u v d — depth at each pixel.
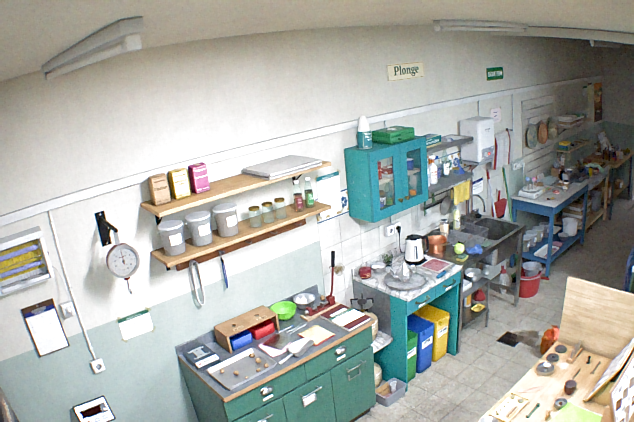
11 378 2.297
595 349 2.636
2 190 2.175
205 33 2.128
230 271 3.246
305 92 3.367
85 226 2.549
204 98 2.893
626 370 2.019
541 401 2.349
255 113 3.146
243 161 3.157
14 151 2.188
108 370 2.759
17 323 2.318
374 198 3.604
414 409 3.646
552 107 5.859
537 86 5.459
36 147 2.274
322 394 3.201
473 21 3.110
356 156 3.595
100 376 2.725
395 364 3.878
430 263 4.053
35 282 2.290
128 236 2.736
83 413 2.558
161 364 3.011
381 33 3.720
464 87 4.536
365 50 3.647
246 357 3.021
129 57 2.529
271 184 3.332
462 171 4.418
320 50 3.378
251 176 3.063
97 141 2.510
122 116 2.579
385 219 4.125
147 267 2.849
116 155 2.602
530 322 4.578
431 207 4.506
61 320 2.515
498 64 4.876
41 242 2.282
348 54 3.547
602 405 2.170
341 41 3.482
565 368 2.572
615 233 6.252
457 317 4.138
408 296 3.589
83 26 0.856
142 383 2.934
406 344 3.722
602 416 1.962
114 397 2.805
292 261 3.573
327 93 3.492
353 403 3.436
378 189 3.613
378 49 3.731
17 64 1.299
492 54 4.775
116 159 2.606
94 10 0.680
